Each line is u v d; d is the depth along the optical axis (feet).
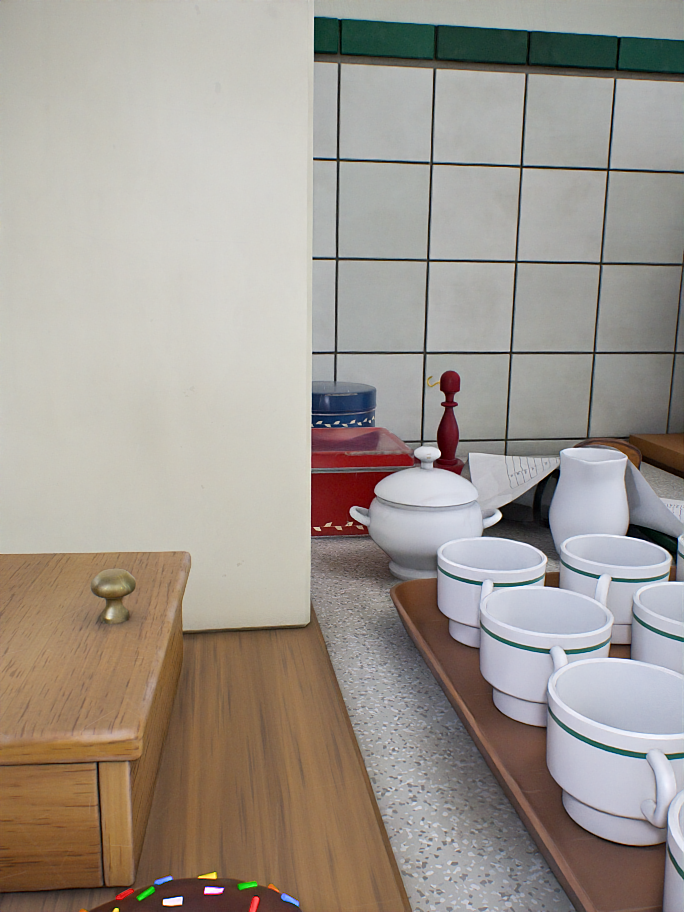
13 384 1.684
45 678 1.135
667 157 3.985
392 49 3.678
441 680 1.636
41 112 1.589
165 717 1.401
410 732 1.595
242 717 1.514
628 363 4.172
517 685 1.553
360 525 2.783
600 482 2.498
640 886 1.173
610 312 4.101
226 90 1.633
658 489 3.498
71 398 1.708
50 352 1.683
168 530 1.799
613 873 1.198
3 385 1.682
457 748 1.542
